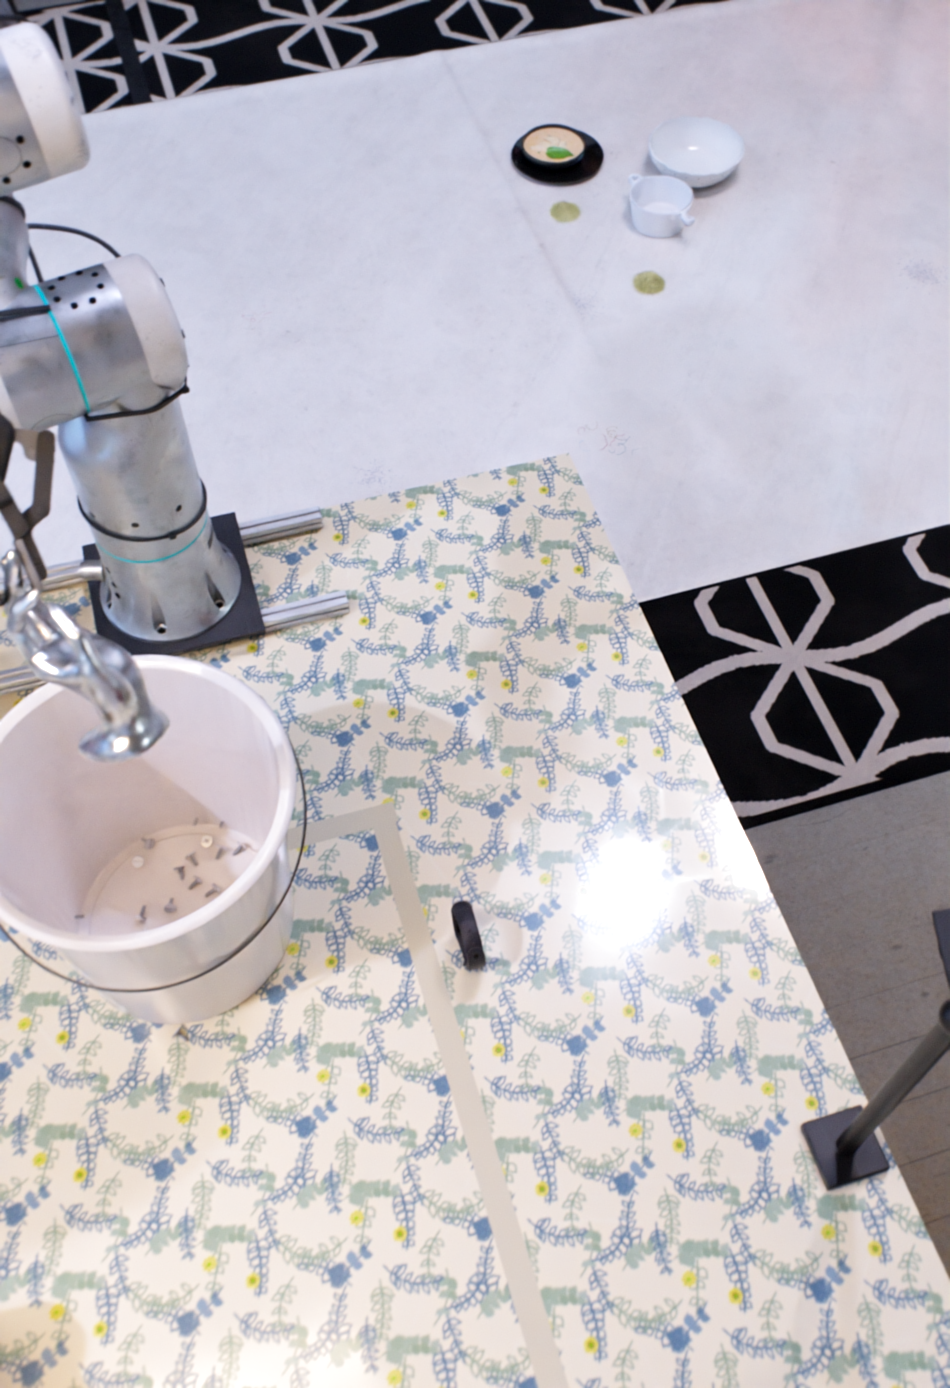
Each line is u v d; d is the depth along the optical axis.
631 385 2.818
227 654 1.488
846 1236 1.147
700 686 2.389
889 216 3.130
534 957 1.289
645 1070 1.228
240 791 1.290
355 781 1.398
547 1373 1.089
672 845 1.356
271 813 1.262
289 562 1.561
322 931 1.304
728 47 3.520
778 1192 1.168
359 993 1.269
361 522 1.596
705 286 2.993
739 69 3.464
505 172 3.220
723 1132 1.196
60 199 3.166
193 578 1.424
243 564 1.526
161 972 1.112
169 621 1.450
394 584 1.543
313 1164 1.181
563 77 3.444
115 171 3.226
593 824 1.369
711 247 3.068
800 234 3.093
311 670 1.476
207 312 2.945
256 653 1.489
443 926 1.307
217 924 1.079
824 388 2.812
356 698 1.456
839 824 2.239
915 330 2.912
